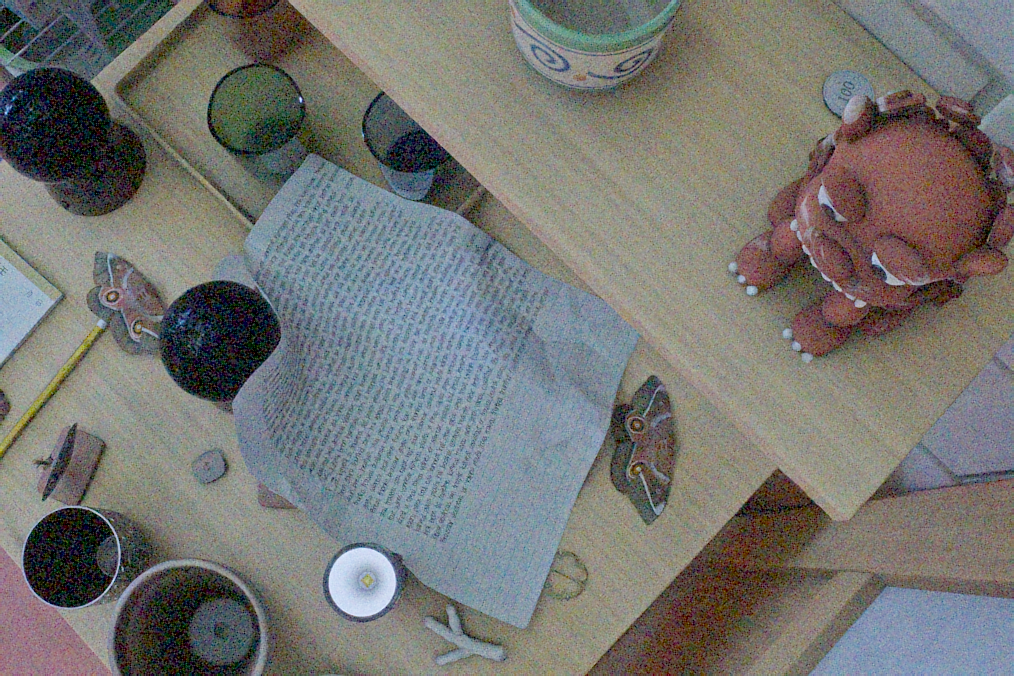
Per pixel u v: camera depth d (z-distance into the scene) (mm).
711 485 854
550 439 838
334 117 917
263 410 792
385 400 865
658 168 458
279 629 834
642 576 840
